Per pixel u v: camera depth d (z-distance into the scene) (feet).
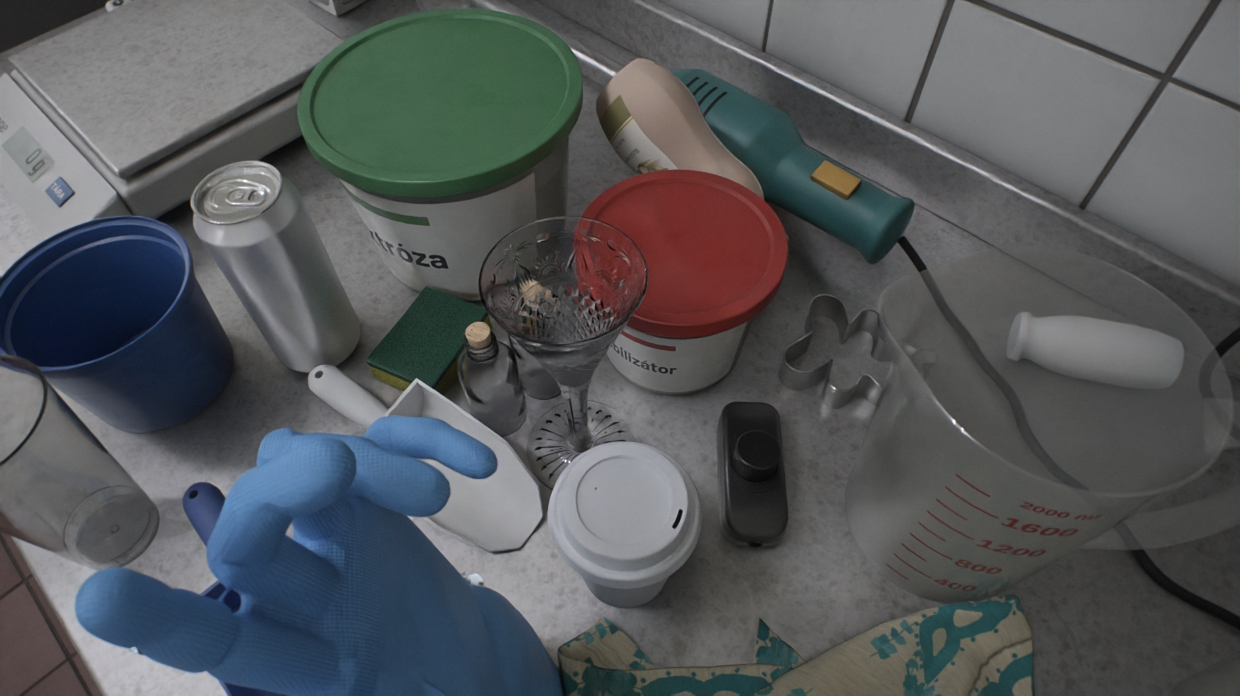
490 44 1.846
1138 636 1.455
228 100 2.181
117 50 2.352
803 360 1.852
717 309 1.500
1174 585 1.487
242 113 2.182
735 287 1.542
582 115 2.421
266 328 1.710
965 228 2.073
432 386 1.752
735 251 1.599
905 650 1.409
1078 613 1.485
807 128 2.258
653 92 1.730
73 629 1.527
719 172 1.775
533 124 1.665
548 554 1.590
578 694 1.318
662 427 1.757
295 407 1.819
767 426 1.638
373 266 2.074
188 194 2.185
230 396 1.843
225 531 0.568
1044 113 1.779
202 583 1.575
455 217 1.692
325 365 1.776
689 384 1.750
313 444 0.546
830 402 1.756
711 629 1.491
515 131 1.653
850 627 1.485
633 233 1.638
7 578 4.596
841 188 1.881
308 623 0.681
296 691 0.651
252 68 2.269
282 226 1.506
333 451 0.540
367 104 1.725
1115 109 1.661
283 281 1.588
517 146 1.624
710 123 2.015
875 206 1.862
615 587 1.276
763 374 1.832
